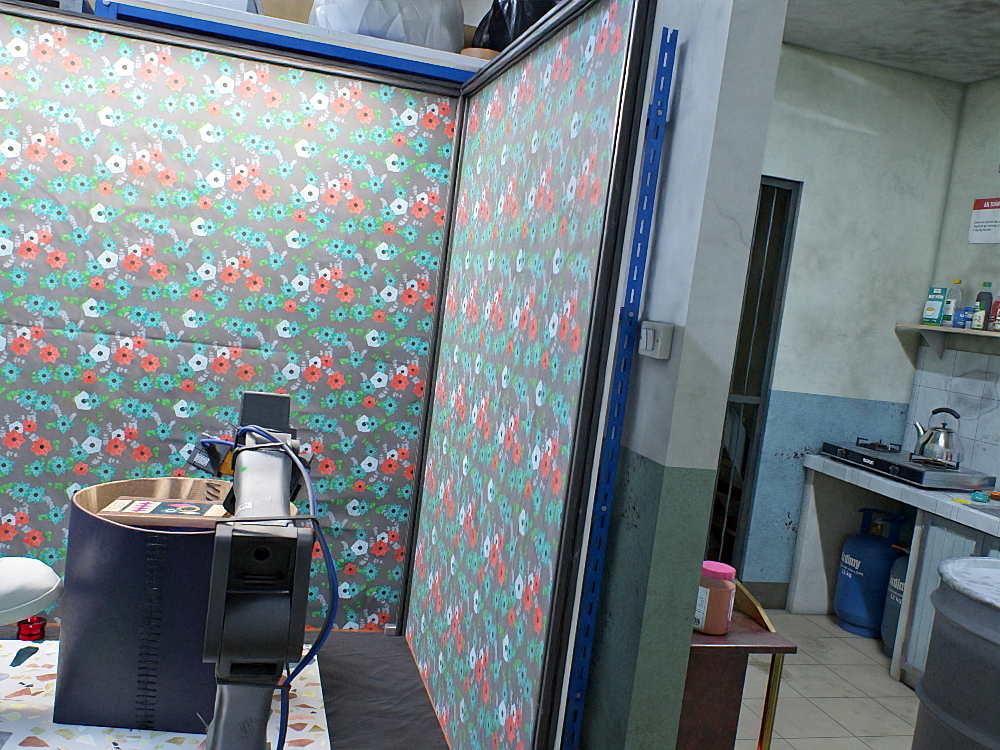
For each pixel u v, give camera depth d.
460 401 1.515
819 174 4.365
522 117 1.316
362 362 1.699
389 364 1.713
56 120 1.521
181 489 1.550
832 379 4.528
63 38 1.509
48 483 1.586
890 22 3.780
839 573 4.466
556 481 1.027
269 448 1.012
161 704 1.292
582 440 0.921
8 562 1.266
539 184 1.202
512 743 1.086
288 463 0.998
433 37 1.859
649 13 0.885
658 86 1.932
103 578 1.258
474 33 2.270
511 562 1.159
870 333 4.558
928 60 4.223
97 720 1.294
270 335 1.651
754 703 3.437
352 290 1.679
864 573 4.324
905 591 3.849
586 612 2.038
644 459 1.958
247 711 0.893
